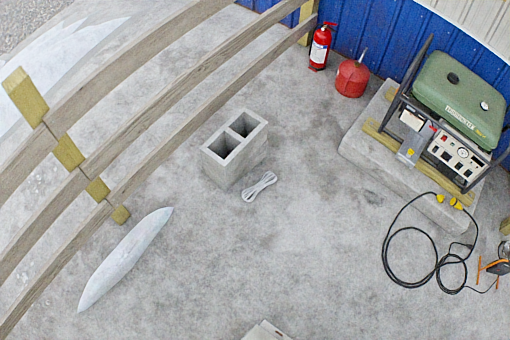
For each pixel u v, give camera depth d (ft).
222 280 6.374
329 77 8.925
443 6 5.947
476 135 5.134
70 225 6.792
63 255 5.352
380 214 7.058
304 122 8.174
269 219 6.997
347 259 6.589
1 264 3.931
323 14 8.629
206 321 5.970
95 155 4.832
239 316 6.036
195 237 6.784
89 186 5.253
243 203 7.159
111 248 6.596
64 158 4.392
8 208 6.909
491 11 5.096
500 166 7.690
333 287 6.315
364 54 8.216
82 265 6.373
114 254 6.299
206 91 8.606
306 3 8.183
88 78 3.895
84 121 8.179
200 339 5.791
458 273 6.340
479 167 5.468
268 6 9.741
